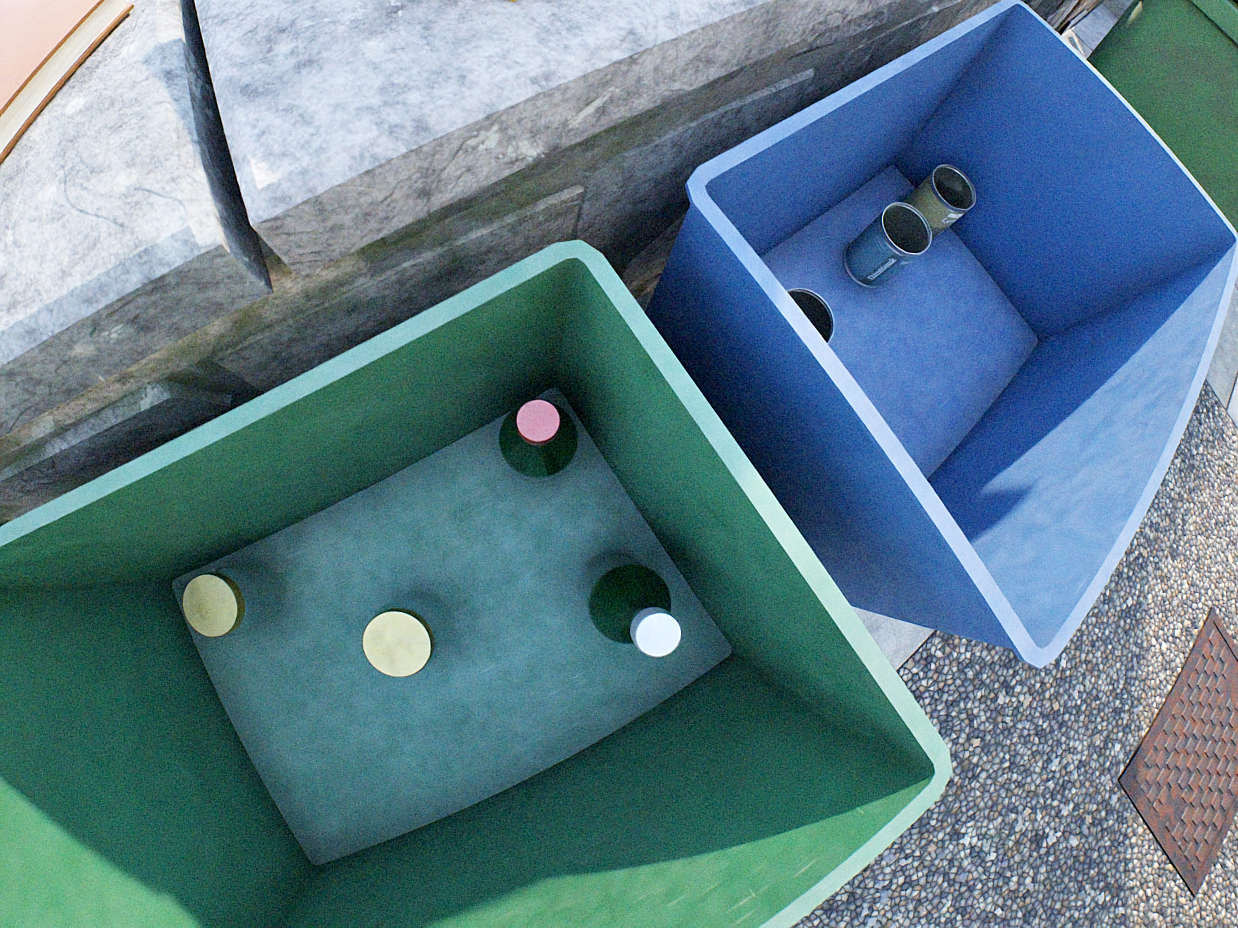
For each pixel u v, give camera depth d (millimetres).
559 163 385
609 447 515
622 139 416
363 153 250
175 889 202
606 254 612
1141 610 777
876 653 209
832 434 322
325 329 386
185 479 278
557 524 535
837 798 196
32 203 228
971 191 635
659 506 444
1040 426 435
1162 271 431
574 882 220
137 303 225
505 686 447
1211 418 1005
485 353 380
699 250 381
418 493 546
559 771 386
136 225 224
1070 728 668
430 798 378
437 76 270
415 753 404
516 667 457
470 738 416
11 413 220
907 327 647
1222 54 427
